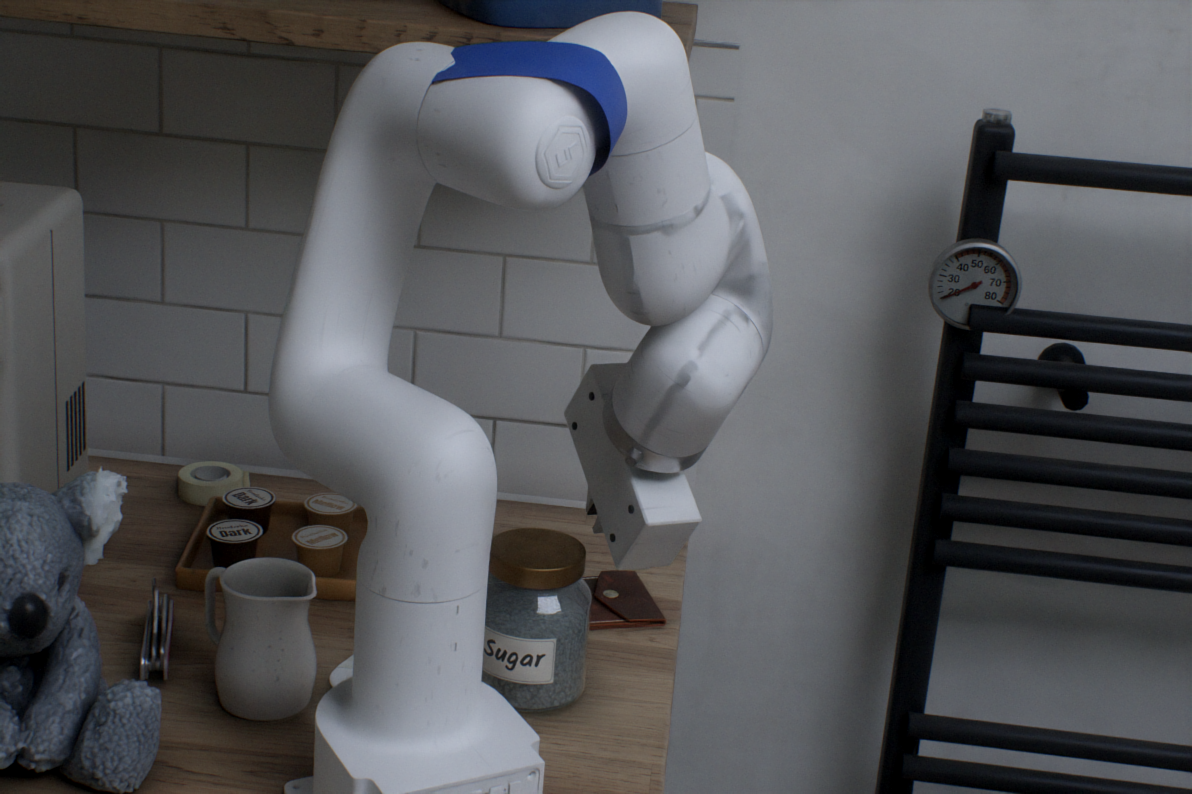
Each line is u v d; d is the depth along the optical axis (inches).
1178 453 63.96
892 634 67.29
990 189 57.95
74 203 58.75
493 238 63.34
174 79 62.56
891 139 61.27
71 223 58.37
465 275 63.89
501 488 66.45
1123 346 62.88
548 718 52.67
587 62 42.32
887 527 65.91
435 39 52.87
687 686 68.80
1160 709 67.25
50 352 57.31
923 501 61.73
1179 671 66.68
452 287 64.08
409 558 43.22
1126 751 63.32
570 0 53.58
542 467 66.02
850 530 66.08
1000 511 60.85
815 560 66.60
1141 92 60.02
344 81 62.01
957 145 61.13
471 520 43.34
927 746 68.67
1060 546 65.52
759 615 67.55
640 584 60.39
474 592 44.33
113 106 63.08
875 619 67.15
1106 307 62.48
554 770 50.19
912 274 62.73
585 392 53.48
